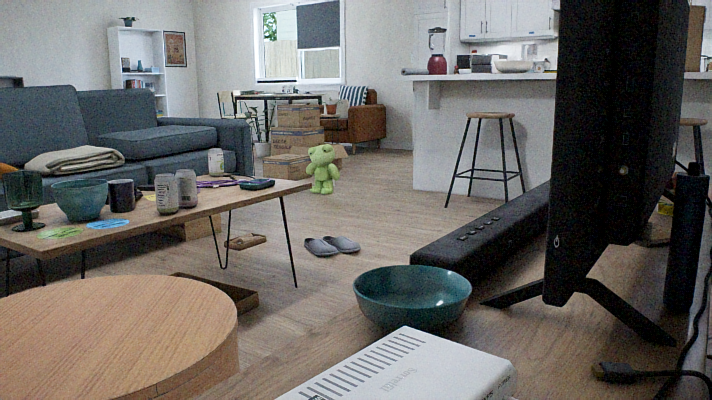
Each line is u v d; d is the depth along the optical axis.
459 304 0.574
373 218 3.421
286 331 1.839
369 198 4.038
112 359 0.669
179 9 8.926
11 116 2.538
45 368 0.644
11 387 0.600
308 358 0.553
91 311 0.817
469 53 6.427
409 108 7.053
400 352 0.482
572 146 0.498
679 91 1.002
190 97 9.334
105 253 2.735
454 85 4.005
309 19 7.780
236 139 3.057
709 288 0.720
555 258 0.526
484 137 3.941
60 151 2.534
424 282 0.681
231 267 2.508
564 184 0.508
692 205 0.613
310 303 2.079
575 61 0.482
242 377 0.516
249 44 8.516
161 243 2.909
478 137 3.848
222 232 3.124
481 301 0.695
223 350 0.722
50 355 0.677
